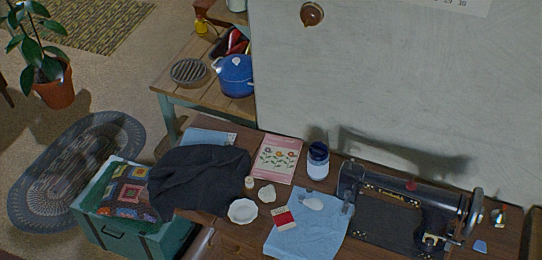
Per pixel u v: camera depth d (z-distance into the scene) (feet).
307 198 5.639
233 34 7.407
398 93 5.095
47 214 8.737
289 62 5.422
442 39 4.456
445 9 4.191
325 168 5.648
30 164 9.535
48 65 9.787
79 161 9.503
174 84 6.971
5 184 9.245
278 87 5.768
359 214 5.447
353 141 5.880
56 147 9.772
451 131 5.154
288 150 6.104
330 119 5.781
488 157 5.192
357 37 4.822
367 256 5.135
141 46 11.764
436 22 4.365
